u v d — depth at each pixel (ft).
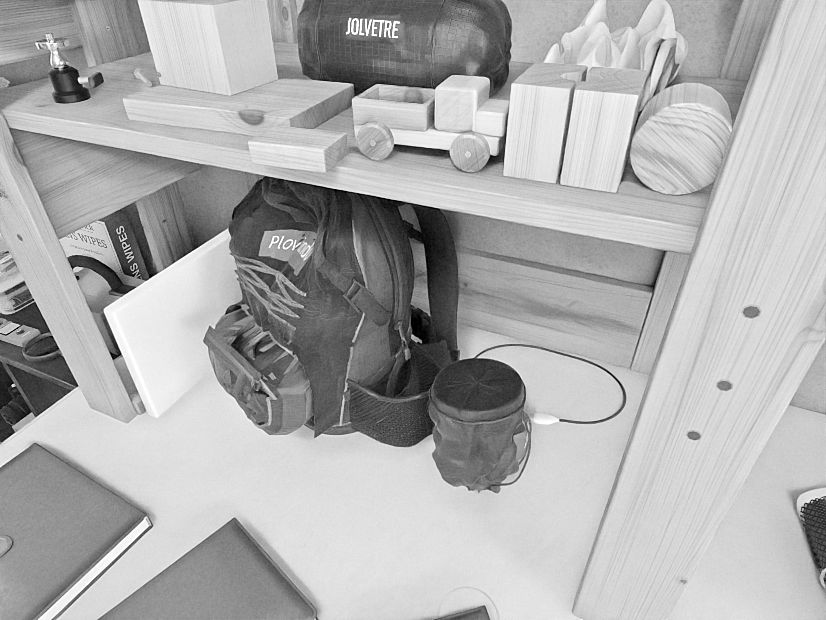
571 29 2.061
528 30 2.125
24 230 1.912
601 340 2.674
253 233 2.117
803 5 0.729
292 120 1.387
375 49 1.594
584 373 2.697
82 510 2.022
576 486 2.169
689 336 1.059
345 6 1.615
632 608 1.610
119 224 3.633
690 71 1.973
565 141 1.157
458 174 1.222
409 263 2.010
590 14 1.748
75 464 2.289
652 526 1.388
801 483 2.166
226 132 1.476
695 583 1.851
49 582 1.804
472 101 1.168
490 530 2.020
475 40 1.489
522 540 1.986
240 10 1.489
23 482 2.126
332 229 1.846
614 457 2.281
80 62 3.244
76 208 2.087
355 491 2.164
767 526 2.018
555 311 2.696
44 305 2.163
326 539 1.999
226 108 1.447
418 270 2.924
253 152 1.267
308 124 1.459
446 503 2.114
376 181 1.250
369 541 1.991
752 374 1.047
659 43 1.498
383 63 1.605
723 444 1.162
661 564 1.451
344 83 1.644
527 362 2.768
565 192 1.137
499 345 2.859
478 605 1.802
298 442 2.369
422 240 2.390
